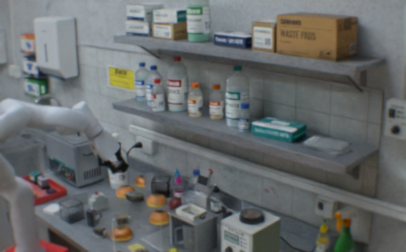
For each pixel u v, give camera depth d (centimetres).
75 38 286.5
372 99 163.8
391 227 168.8
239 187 217.8
